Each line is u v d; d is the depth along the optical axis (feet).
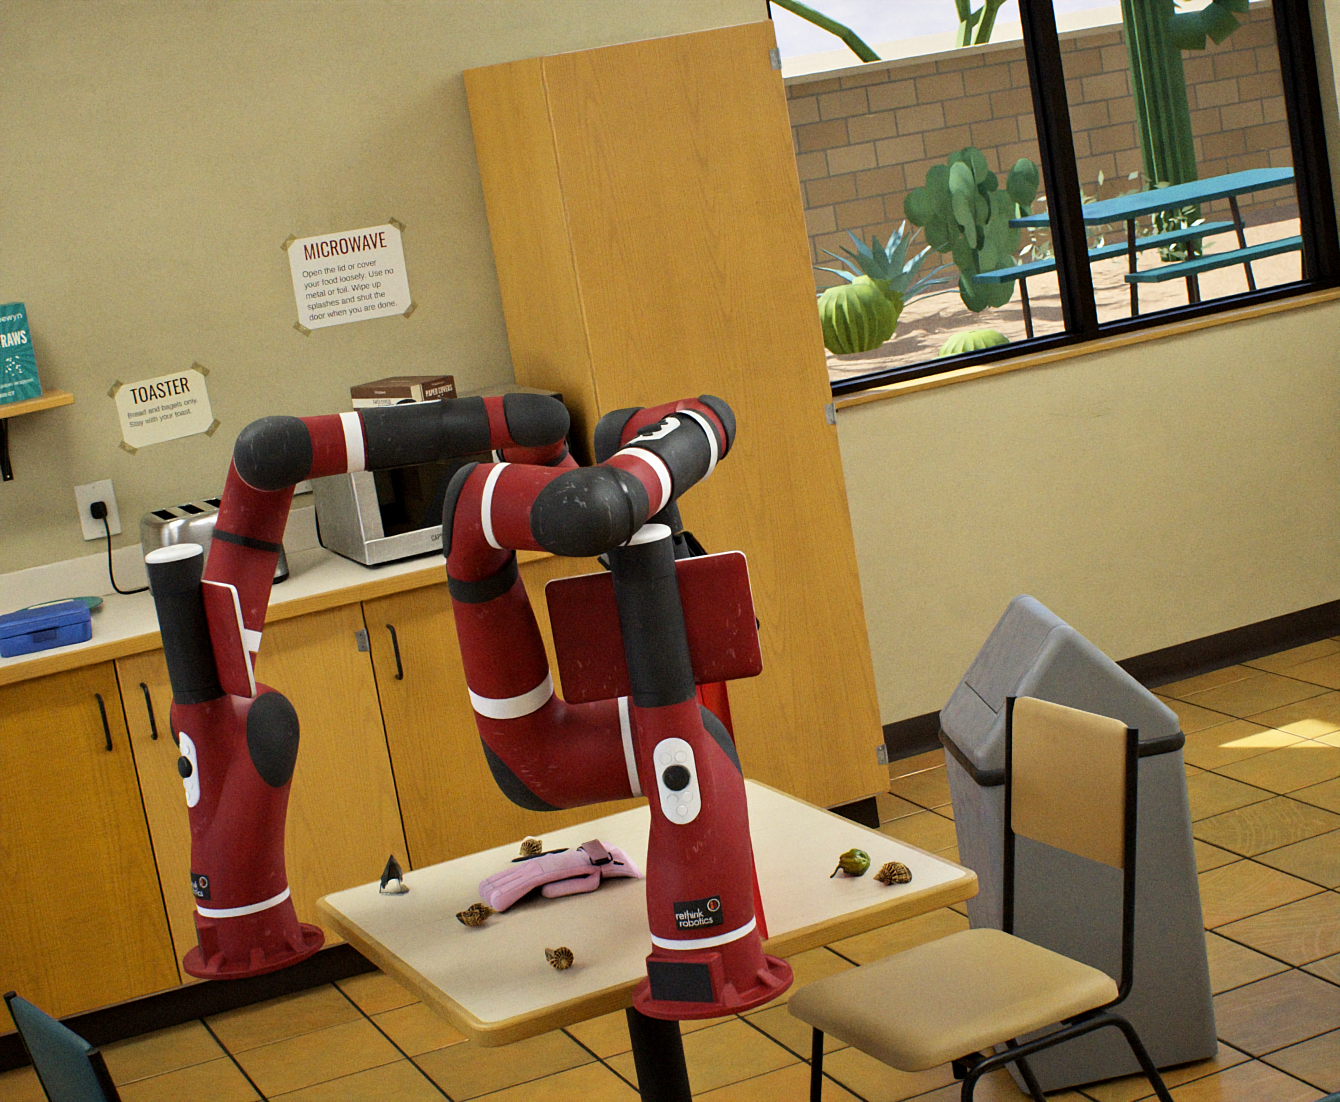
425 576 19.312
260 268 20.651
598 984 11.562
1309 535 24.608
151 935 18.935
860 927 11.939
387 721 19.436
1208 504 24.148
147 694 18.615
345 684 19.287
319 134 20.712
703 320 20.037
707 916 10.984
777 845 13.115
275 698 12.651
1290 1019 16.108
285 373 20.814
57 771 18.559
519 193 20.412
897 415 22.858
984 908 15.831
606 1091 16.824
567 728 11.170
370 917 13.020
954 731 15.817
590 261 19.651
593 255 19.654
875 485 22.849
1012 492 23.362
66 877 18.660
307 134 20.676
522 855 13.644
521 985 11.706
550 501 10.337
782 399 20.350
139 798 18.801
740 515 20.320
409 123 20.975
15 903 18.541
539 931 12.401
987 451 23.225
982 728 15.388
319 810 19.312
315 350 20.885
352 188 20.858
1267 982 16.758
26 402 19.333
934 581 23.163
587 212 19.601
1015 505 23.387
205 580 12.390
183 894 18.993
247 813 12.414
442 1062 17.777
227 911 12.473
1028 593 23.531
